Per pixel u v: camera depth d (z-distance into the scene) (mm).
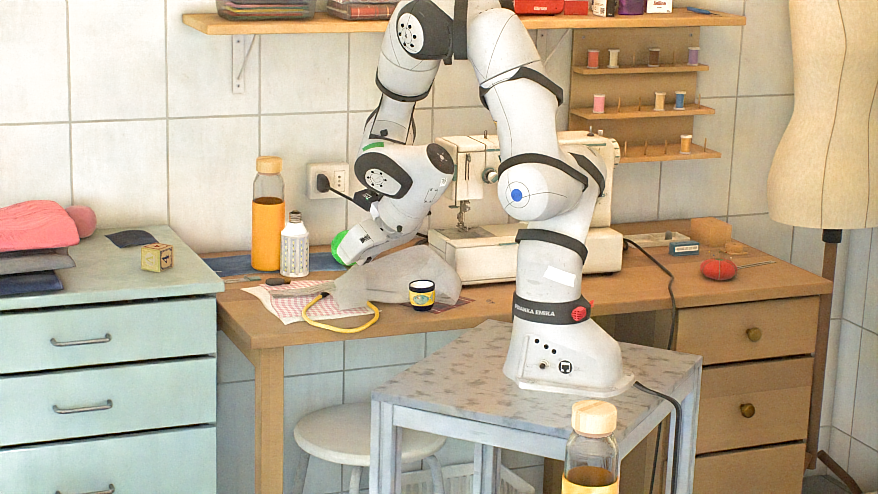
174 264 3071
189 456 3039
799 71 3596
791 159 3624
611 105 3732
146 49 3279
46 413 2906
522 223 3399
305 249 3259
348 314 3021
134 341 2939
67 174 3277
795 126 3636
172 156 3356
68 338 2888
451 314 3046
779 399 3414
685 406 2800
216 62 3344
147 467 3011
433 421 2538
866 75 3542
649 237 3668
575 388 2590
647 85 3757
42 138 3239
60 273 2984
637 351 2819
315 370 3610
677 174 3865
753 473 3436
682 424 2817
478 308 3091
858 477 4157
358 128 3507
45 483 2938
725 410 3364
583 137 3333
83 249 3159
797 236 4053
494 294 3190
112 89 3271
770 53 3885
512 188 2504
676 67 3714
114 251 3151
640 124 3776
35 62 3197
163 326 2954
